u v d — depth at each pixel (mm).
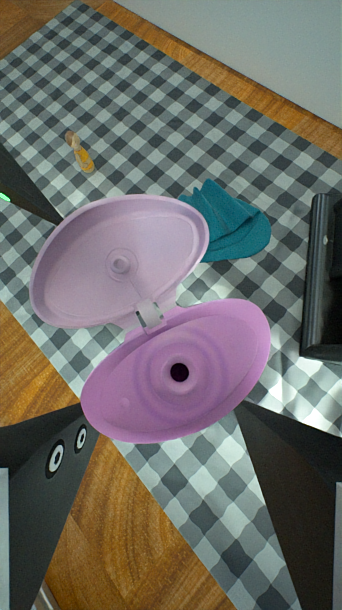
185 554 221
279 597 206
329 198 269
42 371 280
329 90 293
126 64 390
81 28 426
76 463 65
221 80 359
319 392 240
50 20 441
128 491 239
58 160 357
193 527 225
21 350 290
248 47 325
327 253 254
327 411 236
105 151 351
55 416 66
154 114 357
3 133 384
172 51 386
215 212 287
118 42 406
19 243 328
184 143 337
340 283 245
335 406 236
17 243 329
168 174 328
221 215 293
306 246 279
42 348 287
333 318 237
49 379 277
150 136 348
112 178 337
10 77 416
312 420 235
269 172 310
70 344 284
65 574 229
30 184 79
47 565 51
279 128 325
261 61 325
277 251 282
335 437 55
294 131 322
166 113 355
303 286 268
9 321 302
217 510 226
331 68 277
